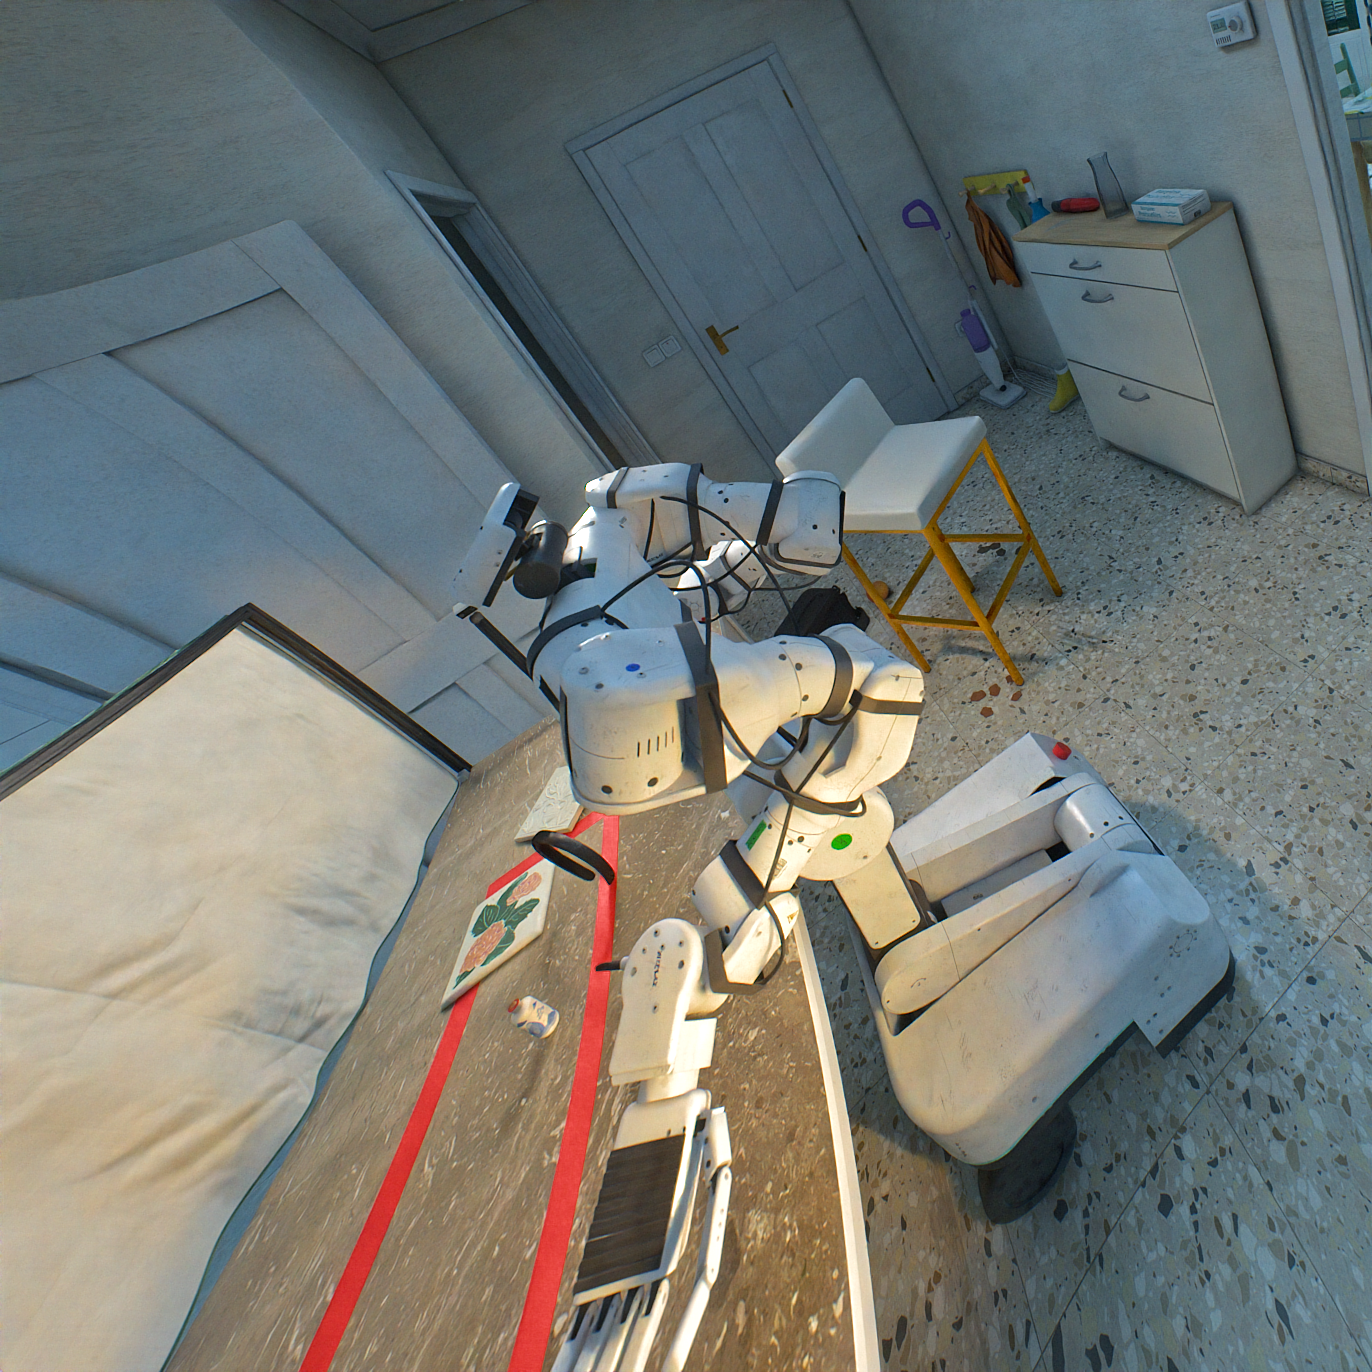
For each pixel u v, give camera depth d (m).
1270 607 1.897
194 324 1.441
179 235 1.477
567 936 1.001
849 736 0.734
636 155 2.875
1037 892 1.105
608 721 0.537
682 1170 0.566
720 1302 0.622
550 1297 0.686
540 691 0.620
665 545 0.966
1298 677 1.675
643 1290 0.543
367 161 1.619
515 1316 0.691
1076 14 1.961
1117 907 1.076
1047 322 3.359
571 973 0.945
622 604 0.715
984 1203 1.026
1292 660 1.724
